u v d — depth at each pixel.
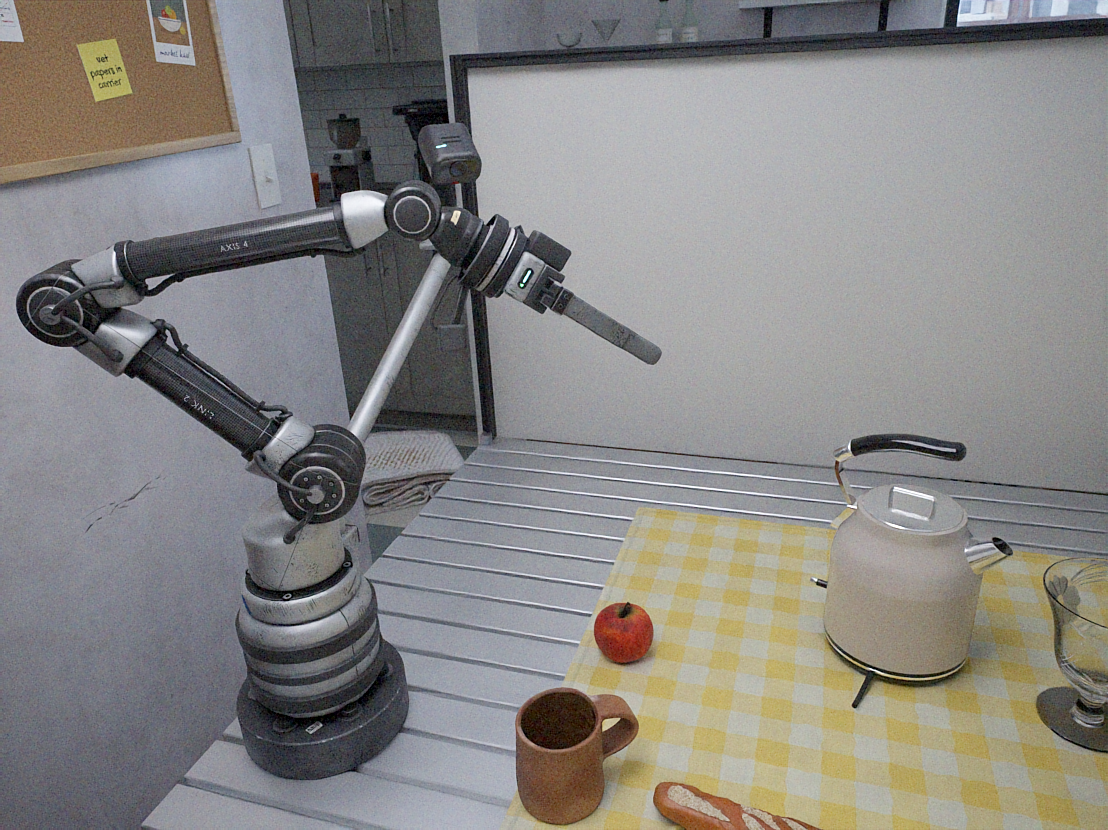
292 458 0.754
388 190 3.358
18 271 1.129
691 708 0.895
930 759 0.818
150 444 1.381
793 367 1.334
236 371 1.577
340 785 0.824
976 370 1.251
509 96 1.302
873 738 0.845
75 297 0.669
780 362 1.337
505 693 0.930
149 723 1.427
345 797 0.810
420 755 0.854
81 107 1.192
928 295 1.230
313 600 0.790
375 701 0.863
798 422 1.368
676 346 1.381
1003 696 0.890
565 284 1.397
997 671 0.925
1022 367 1.229
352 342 3.268
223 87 1.467
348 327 3.245
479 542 1.222
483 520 1.279
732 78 1.195
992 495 1.276
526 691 0.932
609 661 0.969
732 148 1.232
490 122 1.328
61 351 1.203
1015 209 1.152
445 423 3.361
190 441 1.471
